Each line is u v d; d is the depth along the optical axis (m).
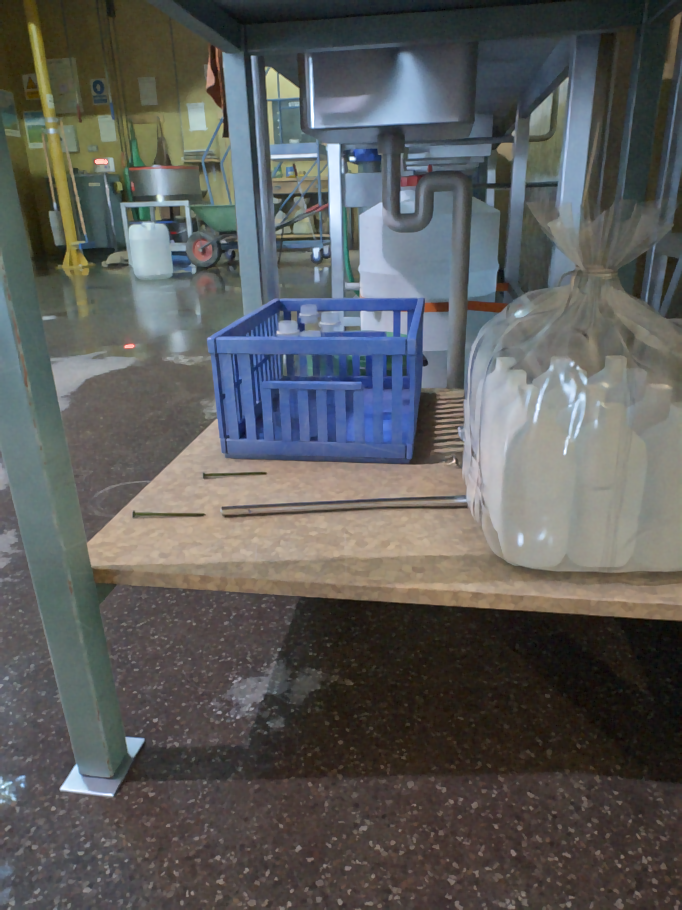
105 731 0.662
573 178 1.119
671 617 0.556
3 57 7.968
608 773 0.675
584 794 0.652
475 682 0.807
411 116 1.158
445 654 0.858
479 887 0.567
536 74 1.532
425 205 1.343
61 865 0.597
